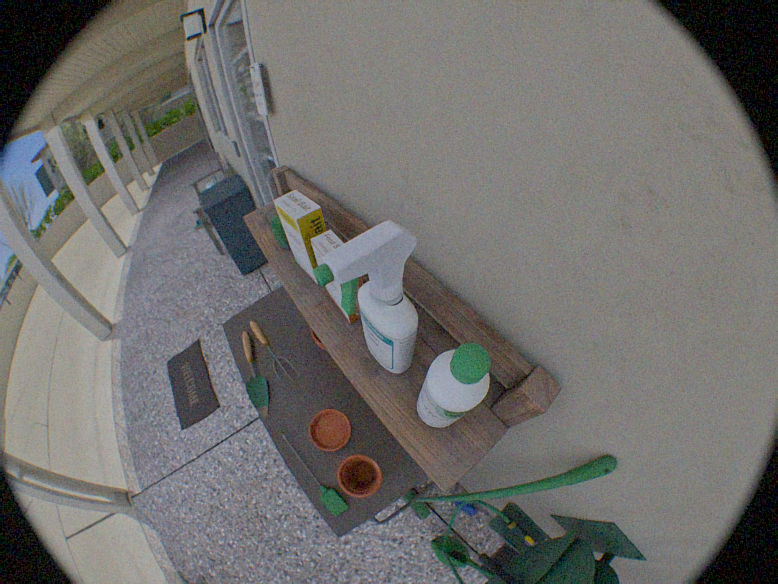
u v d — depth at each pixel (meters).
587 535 0.305
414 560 0.925
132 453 1.141
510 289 0.262
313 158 0.480
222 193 1.623
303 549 0.958
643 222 0.105
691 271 0.081
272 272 2.184
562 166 0.139
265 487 1.176
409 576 0.861
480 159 0.198
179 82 4.052
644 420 0.153
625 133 0.082
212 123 2.076
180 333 1.824
